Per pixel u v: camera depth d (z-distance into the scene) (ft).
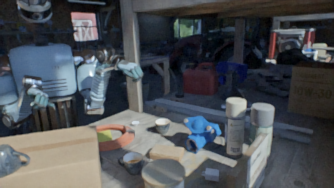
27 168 1.635
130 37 3.733
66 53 3.670
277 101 4.398
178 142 2.917
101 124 3.588
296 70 3.606
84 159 1.736
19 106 3.419
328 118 3.480
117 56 3.084
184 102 4.546
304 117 3.574
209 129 2.512
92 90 3.457
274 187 2.030
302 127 3.221
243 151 2.646
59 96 3.776
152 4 3.281
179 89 4.865
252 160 1.722
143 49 28.134
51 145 1.959
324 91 3.432
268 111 2.131
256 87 5.198
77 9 22.275
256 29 18.042
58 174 1.665
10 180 1.566
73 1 20.088
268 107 2.181
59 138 2.098
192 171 2.304
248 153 1.724
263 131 2.185
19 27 17.958
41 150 1.885
